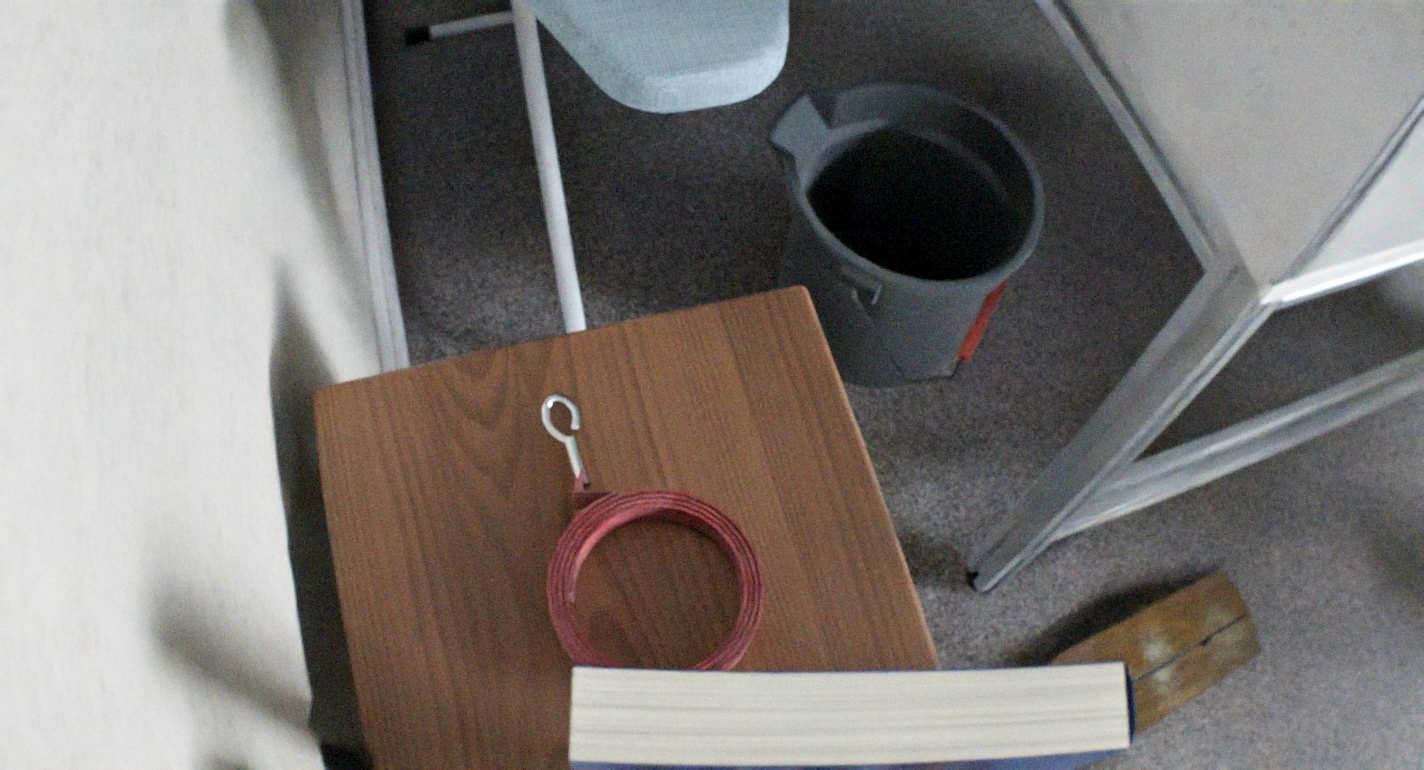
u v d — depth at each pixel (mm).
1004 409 1469
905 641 547
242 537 474
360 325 1152
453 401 600
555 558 541
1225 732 1256
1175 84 682
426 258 1543
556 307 1514
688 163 1640
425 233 1563
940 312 1288
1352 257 670
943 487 1412
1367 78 497
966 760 289
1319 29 529
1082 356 1514
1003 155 1330
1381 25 473
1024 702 297
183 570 374
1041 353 1513
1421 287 1623
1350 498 1421
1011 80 1764
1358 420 1486
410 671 529
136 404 360
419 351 1474
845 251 1212
